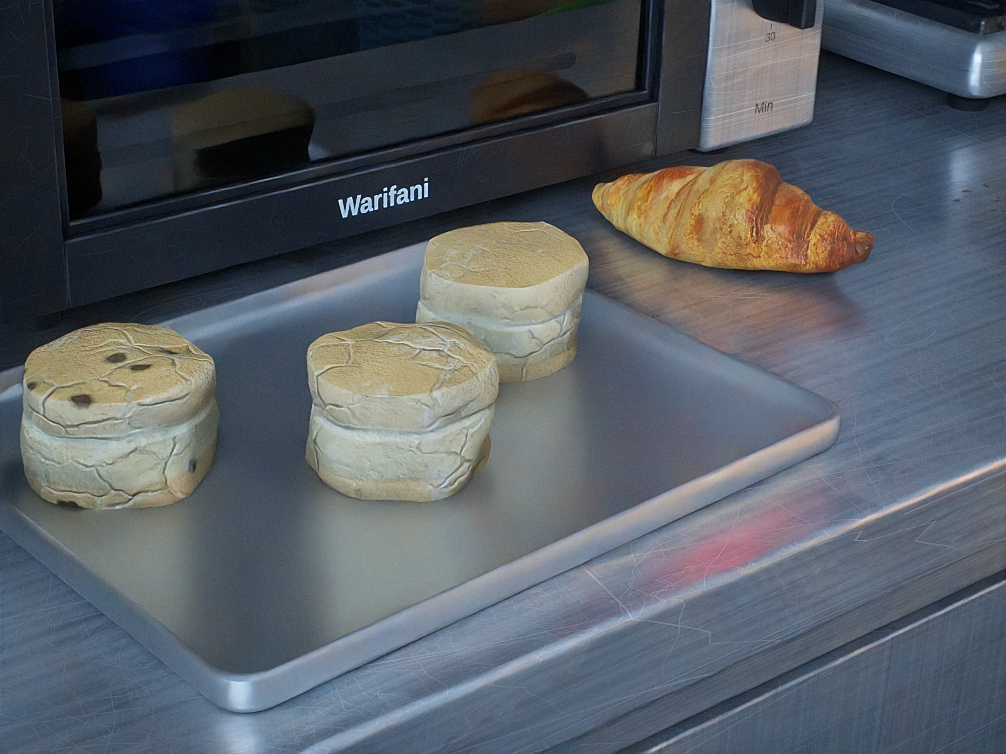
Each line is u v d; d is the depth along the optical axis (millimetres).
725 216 841
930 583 764
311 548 637
